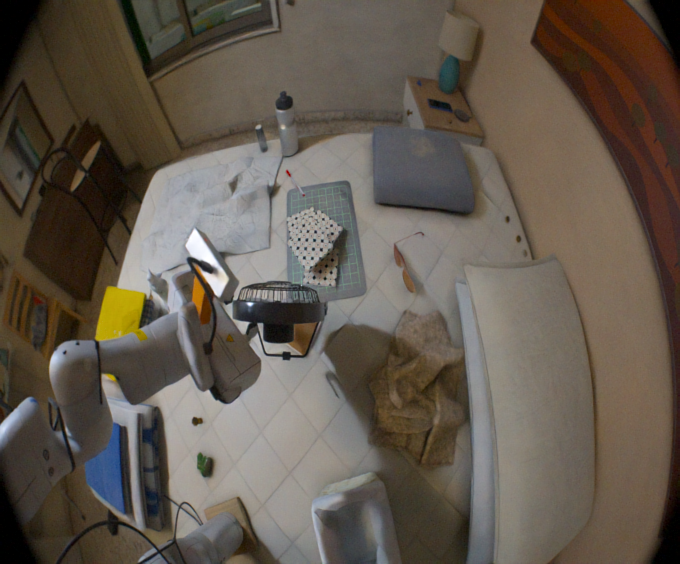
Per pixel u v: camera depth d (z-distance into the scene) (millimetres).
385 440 526
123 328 502
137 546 663
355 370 591
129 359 175
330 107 1718
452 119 1023
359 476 494
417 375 568
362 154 853
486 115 962
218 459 501
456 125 1006
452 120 1019
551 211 617
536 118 611
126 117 1197
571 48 310
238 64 1318
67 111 756
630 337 263
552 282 404
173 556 215
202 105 1509
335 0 1048
